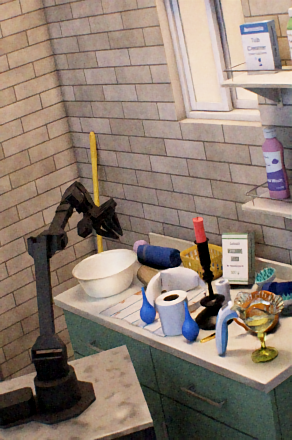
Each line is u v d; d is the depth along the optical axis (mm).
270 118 2502
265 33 2264
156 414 2694
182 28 2799
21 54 3349
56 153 3508
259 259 2744
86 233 2527
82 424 2132
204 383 2388
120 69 3073
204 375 2373
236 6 2605
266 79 2240
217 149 2761
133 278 2996
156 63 2880
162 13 2802
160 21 2801
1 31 3278
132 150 3185
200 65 2794
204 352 2344
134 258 2958
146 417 2094
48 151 3482
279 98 2436
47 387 2188
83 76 3303
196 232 2429
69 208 2461
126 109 3127
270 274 2615
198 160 2866
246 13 2434
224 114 2744
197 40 2763
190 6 2733
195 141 2845
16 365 3486
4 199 3372
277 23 2344
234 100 2752
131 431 2069
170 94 2874
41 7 3382
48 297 2238
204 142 2806
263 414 2194
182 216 3054
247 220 2753
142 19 2862
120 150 3255
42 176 3476
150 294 2640
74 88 3390
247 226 2763
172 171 3014
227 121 2722
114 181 3367
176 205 3063
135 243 3150
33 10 3360
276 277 2699
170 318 2467
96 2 3058
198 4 2697
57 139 3503
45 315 2236
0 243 3381
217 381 2327
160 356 2546
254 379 2140
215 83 2761
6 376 3460
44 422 2175
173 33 2821
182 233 3090
